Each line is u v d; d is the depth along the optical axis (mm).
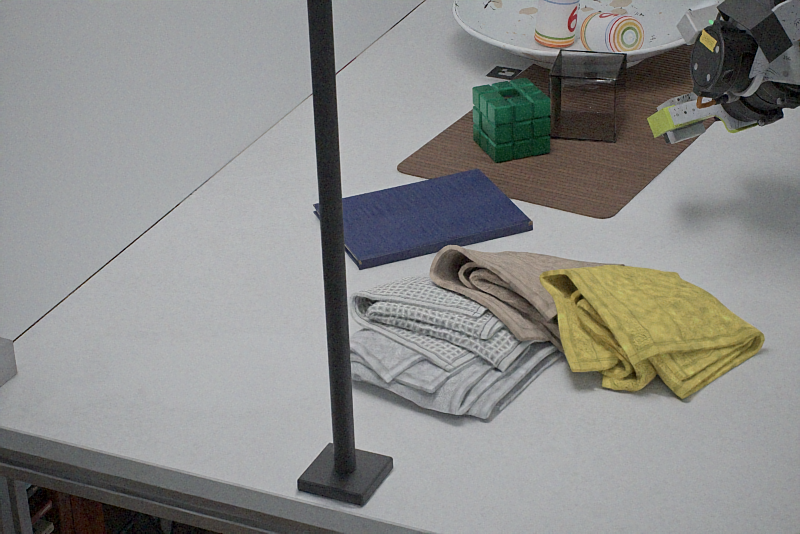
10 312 1771
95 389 1704
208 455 1606
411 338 1696
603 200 1995
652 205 1988
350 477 1550
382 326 1716
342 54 2332
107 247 1908
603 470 1569
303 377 1711
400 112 2217
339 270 1465
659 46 2205
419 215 1956
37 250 1794
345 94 2269
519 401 1665
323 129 1407
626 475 1561
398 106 2233
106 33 1837
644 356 1652
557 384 1687
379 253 1891
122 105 1887
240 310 1821
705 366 1682
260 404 1673
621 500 1531
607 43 2239
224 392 1693
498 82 2110
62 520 2158
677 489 1542
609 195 2005
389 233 1925
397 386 1661
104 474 1643
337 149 1419
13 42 1700
